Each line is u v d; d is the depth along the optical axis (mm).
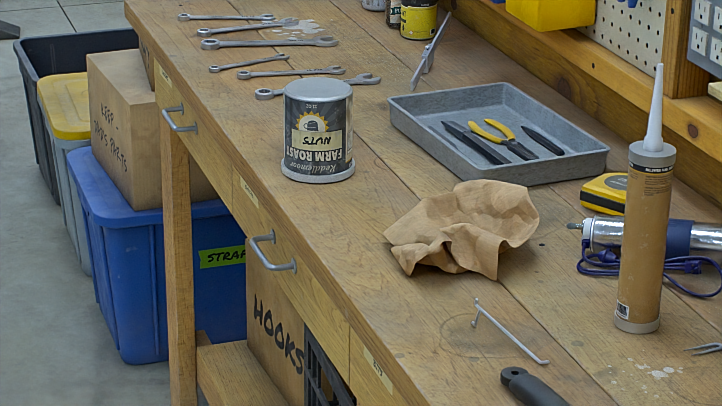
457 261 1835
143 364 3476
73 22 5856
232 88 2464
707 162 2079
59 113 3769
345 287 1825
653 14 2090
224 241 3396
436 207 1931
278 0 2927
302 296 2103
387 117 2354
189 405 3193
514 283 1842
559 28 2228
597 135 2297
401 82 2503
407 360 1667
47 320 3661
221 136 2310
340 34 2736
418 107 2337
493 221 1929
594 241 1887
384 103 2411
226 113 2359
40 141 4337
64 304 3737
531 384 1574
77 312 3701
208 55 2616
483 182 1938
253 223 2310
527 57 2577
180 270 3068
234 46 2663
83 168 3507
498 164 2152
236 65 2556
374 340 1734
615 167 2182
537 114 2304
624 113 2283
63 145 3676
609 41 2218
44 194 4349
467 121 2330
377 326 1737
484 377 1635
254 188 2161
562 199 2075
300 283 2104
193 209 3311
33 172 4495
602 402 1591
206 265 3407
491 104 2386
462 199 1917
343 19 2819
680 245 1851
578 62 2265
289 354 2896
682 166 2143
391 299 1798
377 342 1725
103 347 3545
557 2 2211
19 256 3979
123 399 3335
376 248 1925
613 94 2308
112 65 3424
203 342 3182
